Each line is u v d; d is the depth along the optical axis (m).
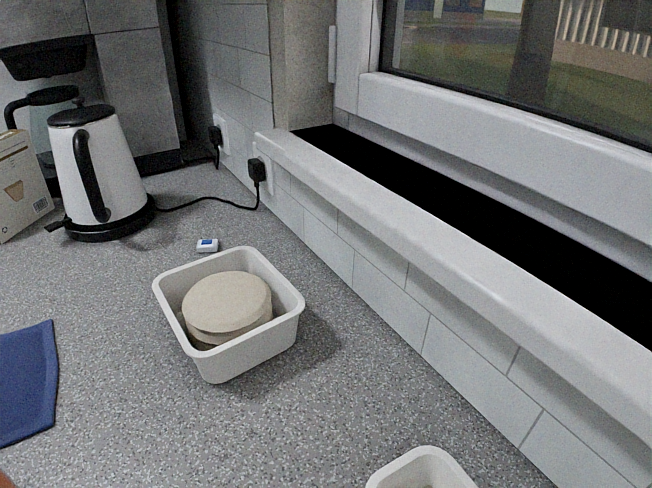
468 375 0.408
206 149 1.086
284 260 0.643
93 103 0.973
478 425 0.397
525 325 0.272
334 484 0.347
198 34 0.868
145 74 0.812
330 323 0.523
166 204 0.806
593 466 0.295
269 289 0.493
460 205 0.412
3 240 0.675
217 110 0.902
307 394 0.430
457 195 0.432
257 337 0.427
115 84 0.788
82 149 0.557
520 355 0.338
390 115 0.494
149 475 0.347
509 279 0.306
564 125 0.336
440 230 0.368
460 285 0.318
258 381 0.444
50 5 0.651
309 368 0.460
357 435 0.389
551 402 0.320
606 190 0.295
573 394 0.298
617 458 0.273
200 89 0.978
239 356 0.426
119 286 0.581
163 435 0.383
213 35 0.782
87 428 0.383
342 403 0.421
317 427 0.396
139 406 0.410
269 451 0.373
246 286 0.484
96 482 0.336
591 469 0.297
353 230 0.527
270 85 0.620
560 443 0.321
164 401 0.417
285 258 0.648
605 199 0.297
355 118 0.596
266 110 0.660
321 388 0.437
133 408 0.408
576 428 0.303
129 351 0.475
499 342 0.356
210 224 0.739
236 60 0.712
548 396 0.322
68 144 0.601
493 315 0.296
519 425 0.361
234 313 0.443
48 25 0.666
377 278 0.510
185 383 0.439
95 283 0.586
